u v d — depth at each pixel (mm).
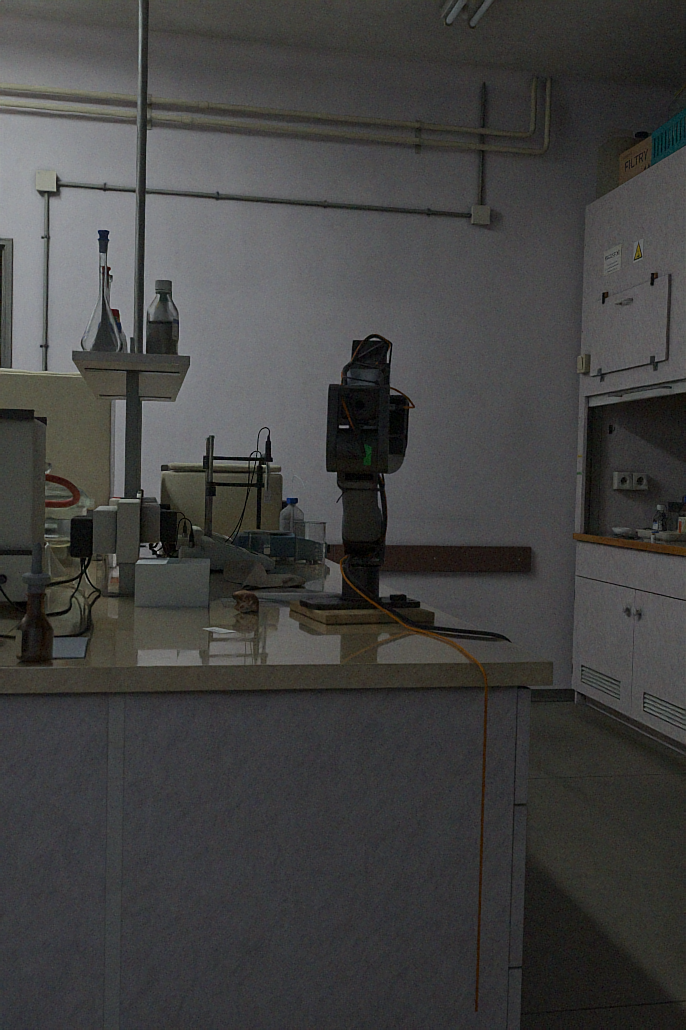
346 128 4542
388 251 4604
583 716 4549
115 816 1185
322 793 1232
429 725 1254
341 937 1244
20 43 4262
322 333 4562
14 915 1168
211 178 4439
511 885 1286
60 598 1776
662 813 3218
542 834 2996
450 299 4669
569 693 4864
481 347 4708
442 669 1233
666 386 3960
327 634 1438
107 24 4224
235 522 3126
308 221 4528
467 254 4675
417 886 1260
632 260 4257
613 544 4363
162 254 4413
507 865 1282
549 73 4613
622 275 4344
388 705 1243
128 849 1190
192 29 4251
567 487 4819
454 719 1260
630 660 4236
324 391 4576
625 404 4774
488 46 4345
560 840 2949
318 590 2009
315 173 4525
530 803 3286
